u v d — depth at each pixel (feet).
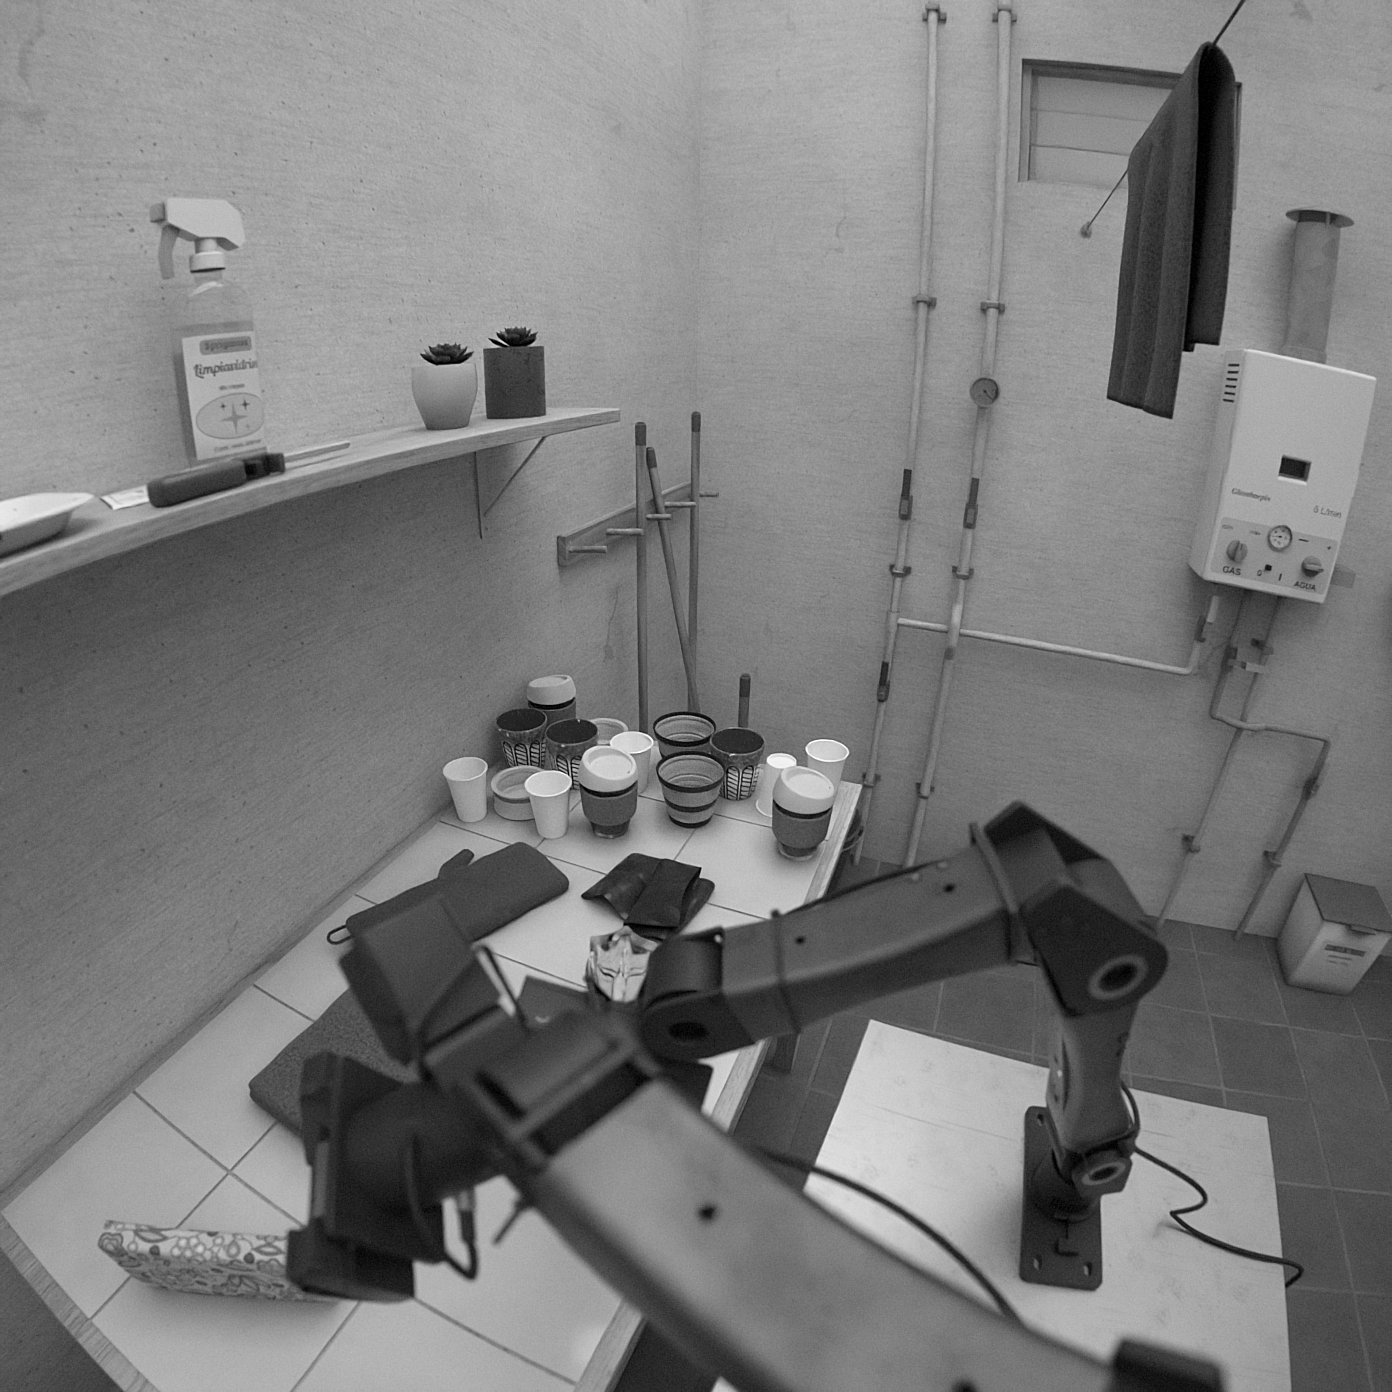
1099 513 5.201
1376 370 3.859
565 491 4.447
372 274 2.638
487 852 3.482
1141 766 5.843
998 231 4.487
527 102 3.171
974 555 5.741
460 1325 1.549
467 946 1.024
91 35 1.298
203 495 1.642
